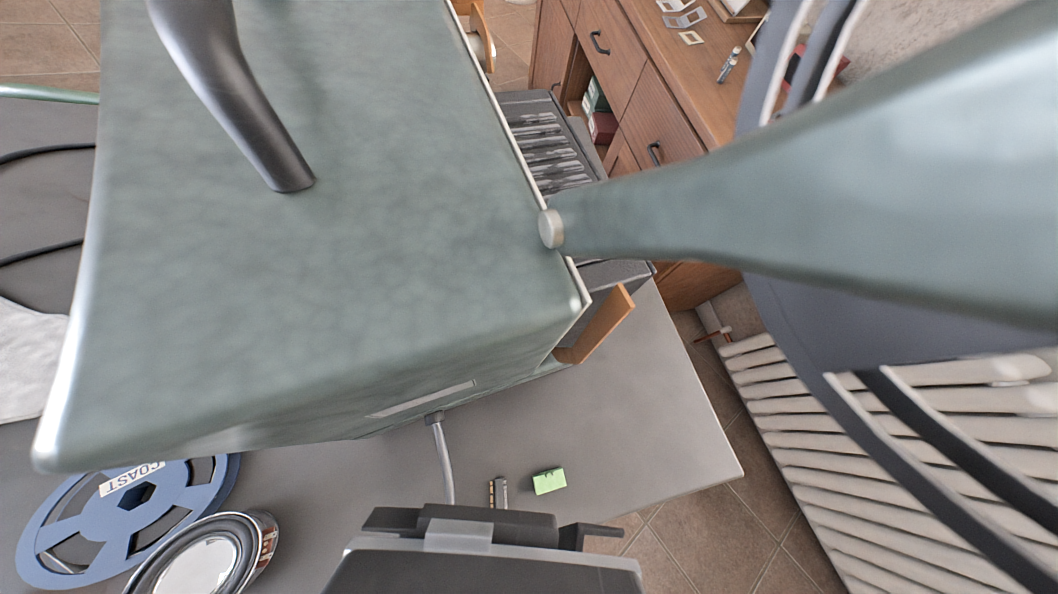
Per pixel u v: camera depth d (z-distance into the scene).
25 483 0.224
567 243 0.102
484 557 0.111
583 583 0.107
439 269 0.108
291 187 0.110
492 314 0.104
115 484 0.216
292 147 0.106
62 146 0.322
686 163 0.054
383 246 0.109
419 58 0.157
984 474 0.056
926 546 0.757
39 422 0.236
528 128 0.184
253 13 0.150
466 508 0.125
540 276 0.113
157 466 0.221
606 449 0.273
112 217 0.101
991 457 0.055
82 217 0.299
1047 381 0.654
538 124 0.187
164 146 0.114
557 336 0.132
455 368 0.119
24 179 0.308
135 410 0.081
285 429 0.112
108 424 0.079
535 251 0.117
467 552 0.112
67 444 0.078
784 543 1.079
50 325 0.256
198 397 0.083
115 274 0.094
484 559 0.110
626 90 0.919
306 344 0.092
